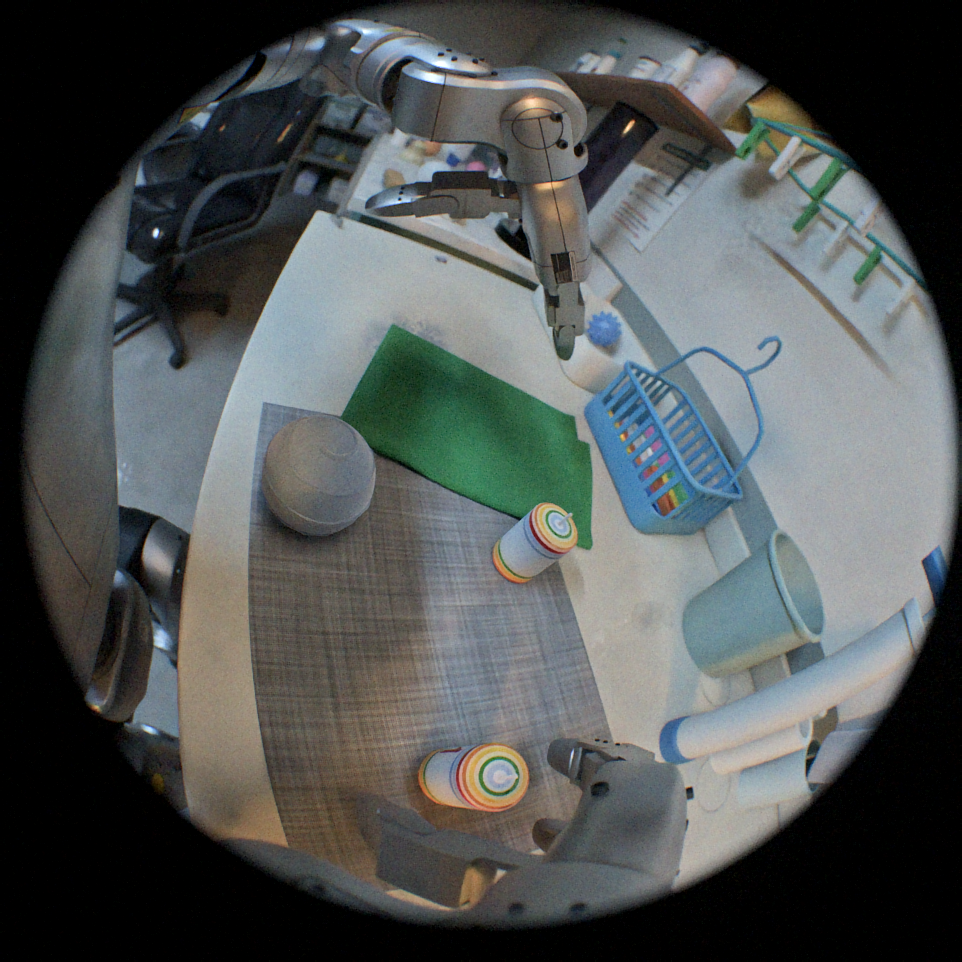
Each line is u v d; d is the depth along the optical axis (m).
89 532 0.118
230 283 1.555
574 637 0.321
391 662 0.237
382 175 0.722
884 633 0.162
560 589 0.346
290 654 0.206
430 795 0.182
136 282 1.233
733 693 0.376
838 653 0.196
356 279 0.475
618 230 0.843
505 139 0.176
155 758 0.199
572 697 0.283
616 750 0.157
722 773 0.293
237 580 0.216
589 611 0.349
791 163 0.290
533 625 0.309
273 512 0.233
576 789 0.231
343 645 0.228
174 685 0.672
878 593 0.304
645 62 0.592
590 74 0.680
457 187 0.219
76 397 0.083
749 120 0.402
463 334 0.518
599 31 1.100
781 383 0.486
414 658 0.247
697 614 0.386
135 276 1.244
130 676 0.193
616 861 0.063
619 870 0.054
